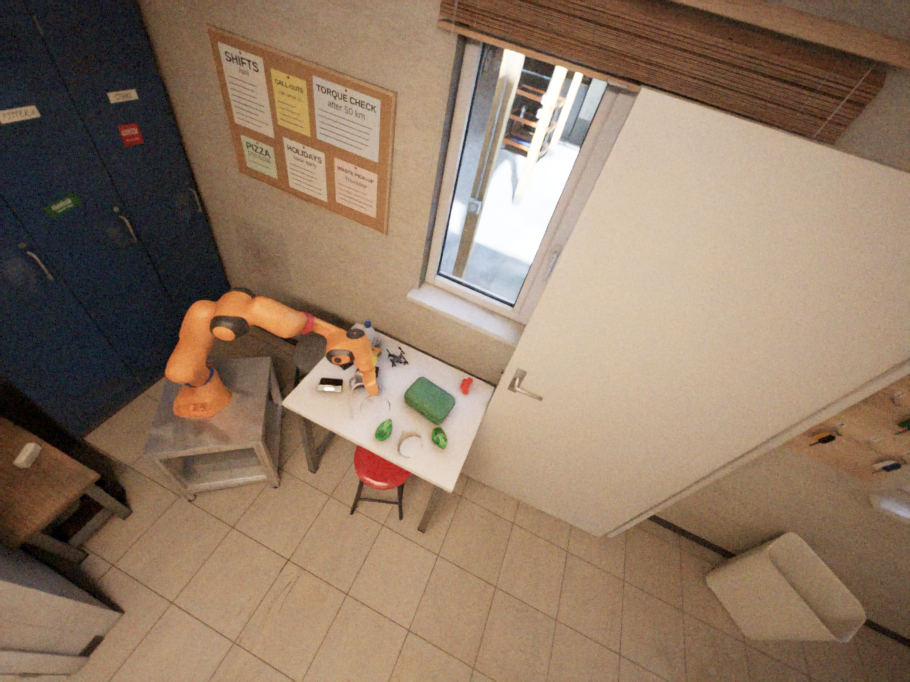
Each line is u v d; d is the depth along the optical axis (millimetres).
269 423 2060
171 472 1623
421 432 1564
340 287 2043
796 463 1597
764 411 1192
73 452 1903
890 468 1394
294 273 2124
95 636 1432
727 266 952
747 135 774
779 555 1946
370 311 2072
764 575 1778
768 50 847
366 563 1831
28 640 1163
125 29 1386
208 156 1809
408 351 1851
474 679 1620
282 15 1262
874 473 1462
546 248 1503
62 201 1425
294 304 2320
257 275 2279
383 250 1751
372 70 1260
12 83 1186
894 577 1792
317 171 1597
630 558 2101
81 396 1801
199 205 1925
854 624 1640
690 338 1119
